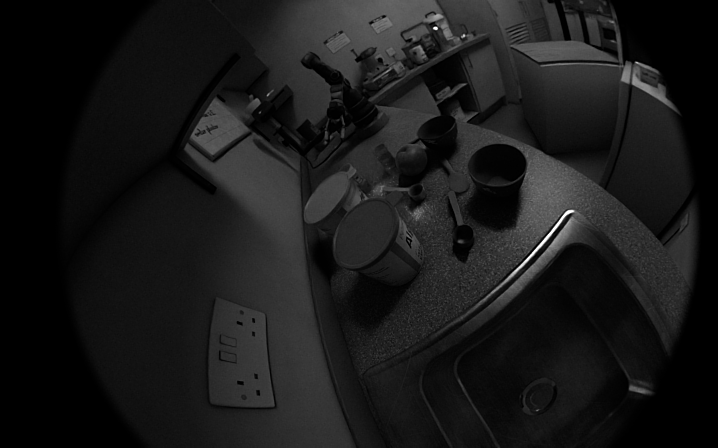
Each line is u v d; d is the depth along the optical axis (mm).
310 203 456
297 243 476
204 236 227
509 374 252
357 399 236
